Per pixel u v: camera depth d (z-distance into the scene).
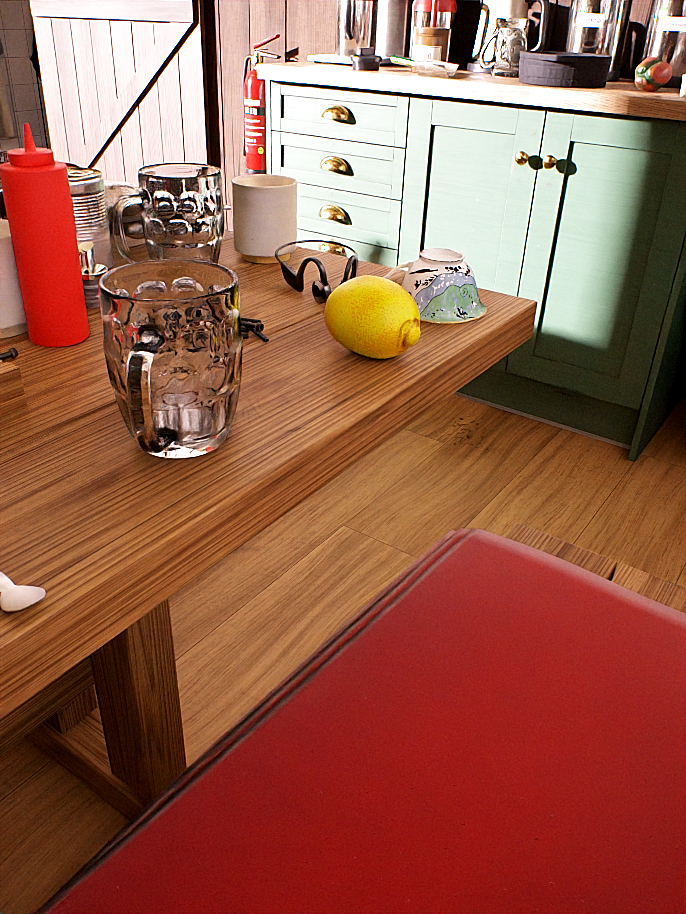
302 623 1.487
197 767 0.643
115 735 1.035
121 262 0.943
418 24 2.189
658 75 1.743
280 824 0.588
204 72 3.061
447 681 0.720
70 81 3.515
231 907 0.531
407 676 0.725
